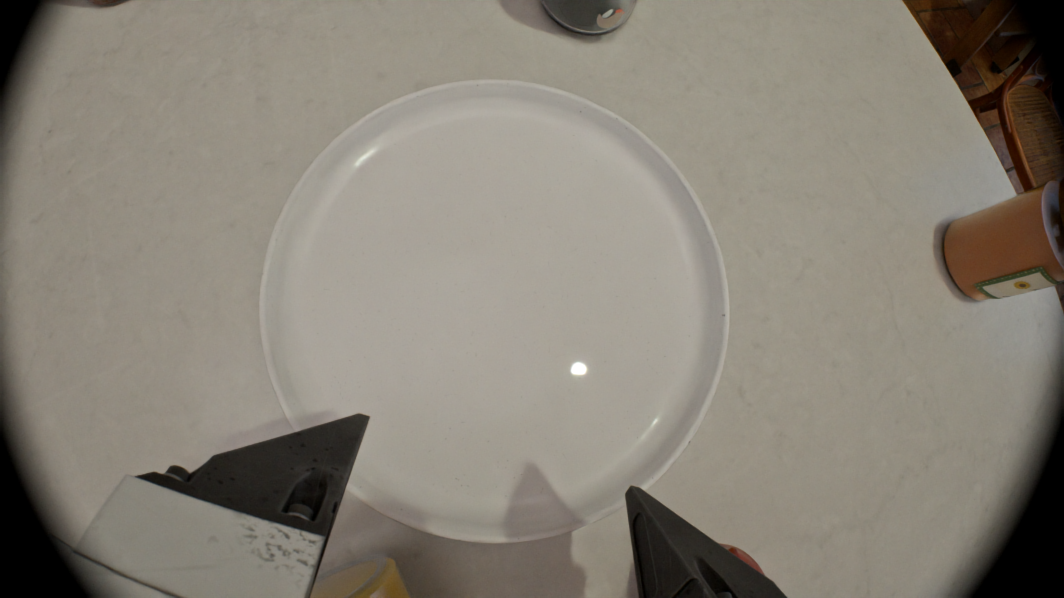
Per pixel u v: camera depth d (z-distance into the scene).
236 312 0.269
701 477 0.282
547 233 0.298
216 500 0.091
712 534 0.274
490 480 0.259
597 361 0.283
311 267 0.274
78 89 0.287
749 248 0.323
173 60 0.301
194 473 0.101
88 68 0.291
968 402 0.320
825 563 0.278
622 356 0.286
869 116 0.369
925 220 0.352
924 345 0.325
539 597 0.254
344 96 0.311
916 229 0.349
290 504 0.104
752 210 0.331
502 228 0.295
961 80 1.411
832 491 0.290
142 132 0.286
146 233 0.272
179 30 0.307
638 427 0.277
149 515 0.080
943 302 0.337
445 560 0.253
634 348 0.288
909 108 0.379
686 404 0.279
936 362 0.323
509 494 0.259
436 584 0.249
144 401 0.250
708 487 0.281
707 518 0.276
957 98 0.393
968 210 0.362
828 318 0.319
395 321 0.273
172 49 0.303
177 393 0.254
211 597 0.073
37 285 0.254
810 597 0.272
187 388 0.255
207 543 0.081
